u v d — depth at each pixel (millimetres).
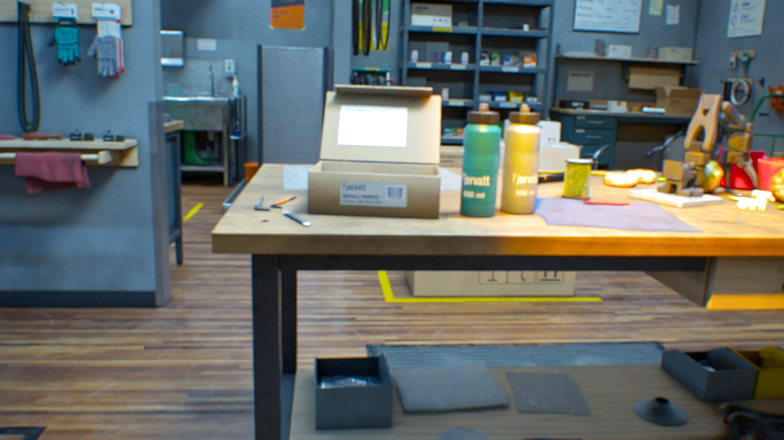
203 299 3229
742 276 1249
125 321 2899
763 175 1652
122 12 2786
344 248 1107
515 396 1848
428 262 1197
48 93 2844
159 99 2970
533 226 1205
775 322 3176
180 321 2927
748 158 1662
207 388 2306
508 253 1141
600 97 7380
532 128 1277
